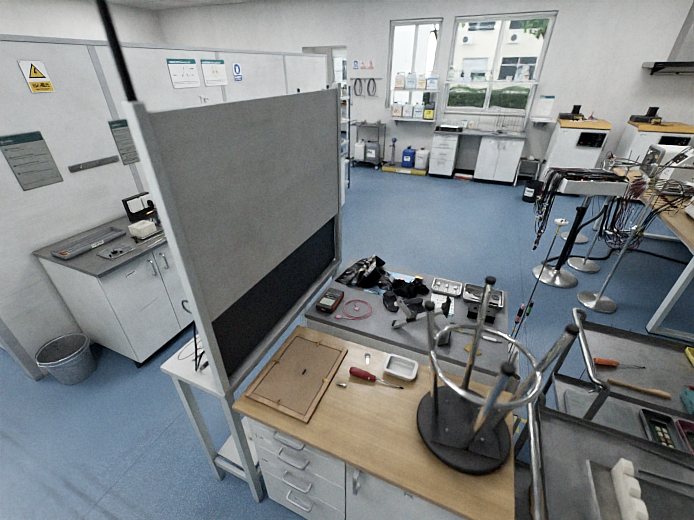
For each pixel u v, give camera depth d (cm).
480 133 543.7
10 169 182.8
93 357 235.2
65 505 155.5
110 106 223.1
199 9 693.0
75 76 201.5
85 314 216.9
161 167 69.3
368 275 159.0
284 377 116.3
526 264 341.8
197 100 286.7
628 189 242.8
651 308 278.7
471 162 619.1
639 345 129.9
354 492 100.8
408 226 425.1
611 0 444.9
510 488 86.2
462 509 82.2
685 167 267.5
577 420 103.9
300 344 130.1
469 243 383.2
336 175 155.2
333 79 1015.5
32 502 156.7
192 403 131.8
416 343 127.6
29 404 202.5
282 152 110.2
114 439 183.0
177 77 264.0
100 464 171.5
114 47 57.0
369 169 663.6
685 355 125.3
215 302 94.9
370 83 624.4
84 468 169.8
